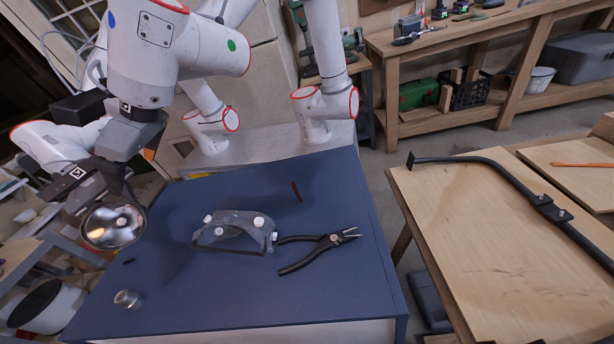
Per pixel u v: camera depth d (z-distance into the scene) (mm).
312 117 816
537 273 411
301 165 644
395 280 345
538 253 435
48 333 894
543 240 450
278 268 414
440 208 566
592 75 1564
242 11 476
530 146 677
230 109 949
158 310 415
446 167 665
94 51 644
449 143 1816
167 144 2194
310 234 453
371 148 2044
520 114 1854
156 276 477
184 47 279
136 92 278
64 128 506
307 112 801
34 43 1639
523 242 457
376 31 1803
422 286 1056
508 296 397
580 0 1170
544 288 392
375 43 1544
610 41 1491
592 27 1727
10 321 838
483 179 598
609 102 1688
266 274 412
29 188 1375
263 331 425
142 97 285
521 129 1720
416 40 1340
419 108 1944
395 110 1644
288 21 1755
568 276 396
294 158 686
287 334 443
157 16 237
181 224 587
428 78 1941
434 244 502
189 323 380
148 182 2717
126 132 300
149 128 334
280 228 486
